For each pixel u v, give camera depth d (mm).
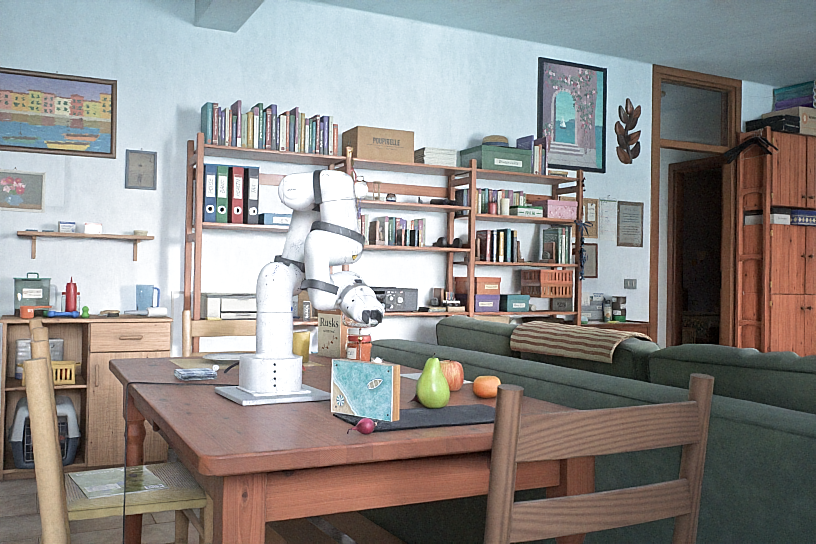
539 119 5622
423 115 5237
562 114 5721
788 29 5249
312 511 1266
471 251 5009
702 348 1710
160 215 4477
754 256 6335
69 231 4151
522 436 974
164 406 1546
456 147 5350
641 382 1695
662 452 1486
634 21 5145
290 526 2339
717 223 11874
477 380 1727
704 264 11749
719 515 1361
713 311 11498
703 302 11736
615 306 5783
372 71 5072
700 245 11714
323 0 4860
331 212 1648
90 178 4312
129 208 4402
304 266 1775
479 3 4862
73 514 1864
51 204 4224
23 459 3917
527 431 977
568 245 5408
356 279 1629
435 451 1295
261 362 1648
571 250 5391
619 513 1055
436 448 1296
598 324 5508
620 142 5962
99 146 4323
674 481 1112
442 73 5303
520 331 2243
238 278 4676
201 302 4370
